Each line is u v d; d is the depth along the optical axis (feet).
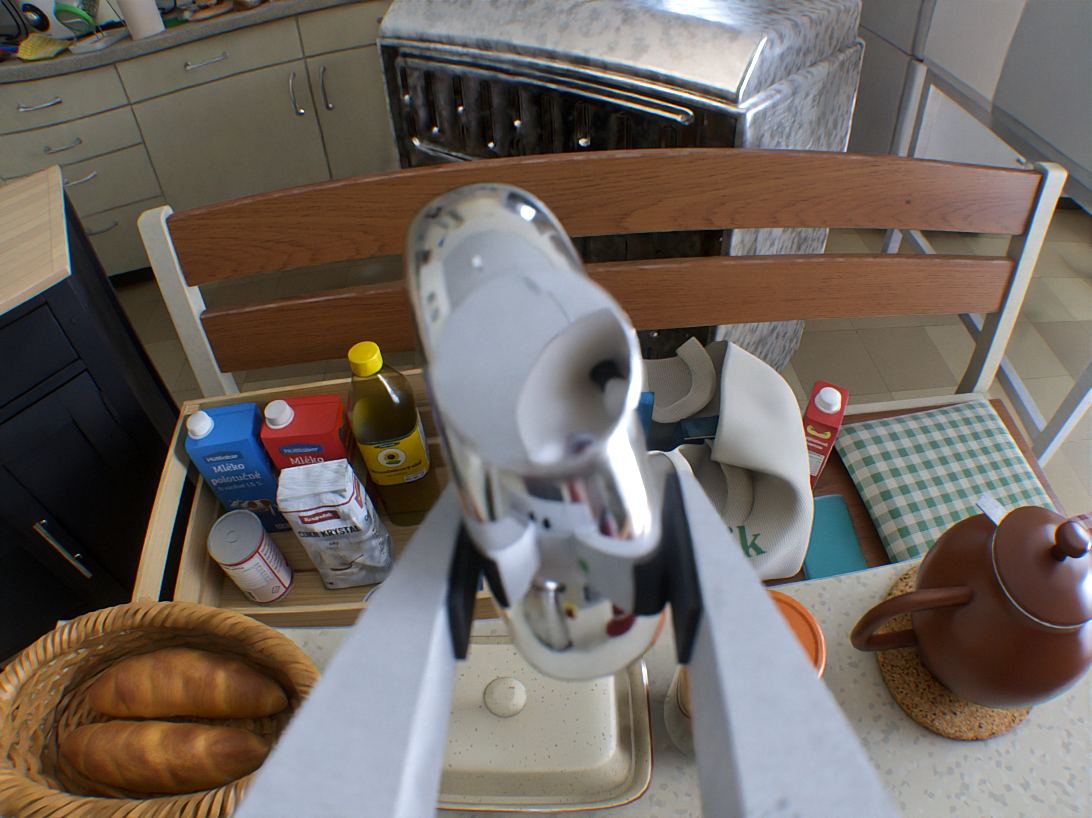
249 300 6.478
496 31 2.976
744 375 2.437
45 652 1.178
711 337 3.376
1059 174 2.361
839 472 2.876
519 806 1.124
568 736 1.105
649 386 2.735
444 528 0.329
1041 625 0.958
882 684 1.284
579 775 1.091
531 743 1.098
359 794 0.195
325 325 2.715
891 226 2.573
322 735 0.216
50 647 1.185
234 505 2.531
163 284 2.459
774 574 2.455
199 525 2.412
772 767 0.204
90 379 2.316
